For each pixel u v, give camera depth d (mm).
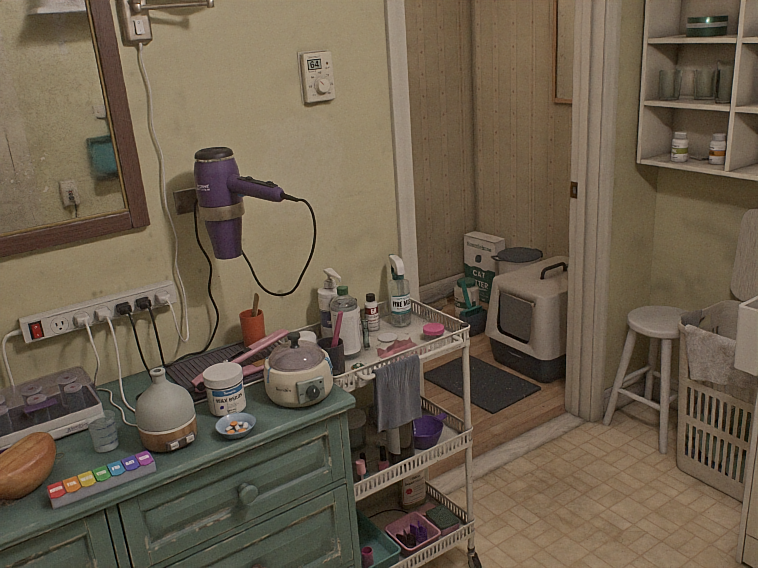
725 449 2398
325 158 1926
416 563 2057
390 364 1747
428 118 3860
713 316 2543
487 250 4012
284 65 1794
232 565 1532
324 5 1815
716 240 2634
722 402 2356
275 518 1562
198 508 1446
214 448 1428
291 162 1872
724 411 2686
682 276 2789
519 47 3628
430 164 3945
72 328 1628
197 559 1474
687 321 2441
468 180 4129
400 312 2045
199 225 1773
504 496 2520
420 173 3922
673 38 2381
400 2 1922
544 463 2682
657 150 2643
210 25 1667
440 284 4193
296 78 1821
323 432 1577
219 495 1467
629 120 2593
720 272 2653
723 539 2253
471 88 3974
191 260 1784
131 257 1698
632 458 2674
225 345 1874
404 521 2182
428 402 2199
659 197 2785
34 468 1308
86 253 1637
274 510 1558
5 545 1227
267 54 1762
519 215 3928
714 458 2447
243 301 1894
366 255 2082
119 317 1683
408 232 2128
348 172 1978
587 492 2509
